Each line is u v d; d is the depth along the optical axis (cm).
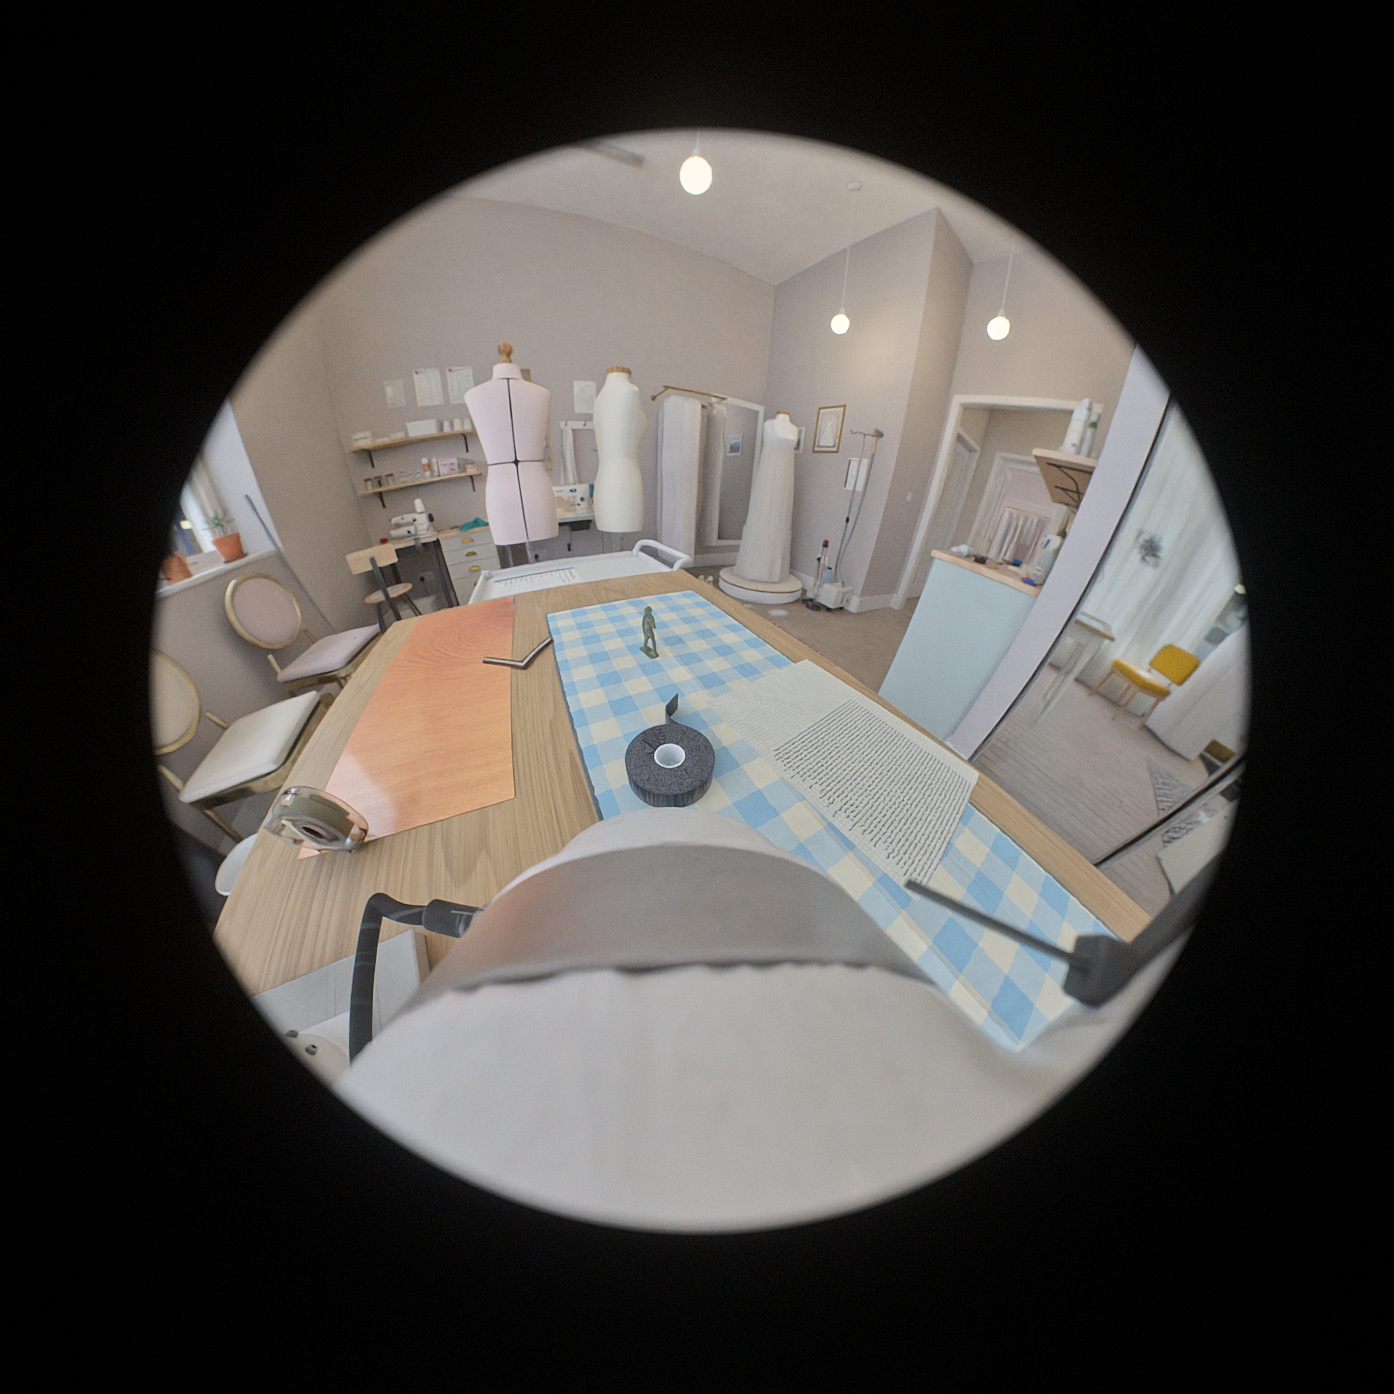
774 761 29.7
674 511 264.2
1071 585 61.6
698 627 54.1
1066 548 60.0
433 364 137.6
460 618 54.8
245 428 54.3
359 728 27.7
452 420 169.6
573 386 200.0
